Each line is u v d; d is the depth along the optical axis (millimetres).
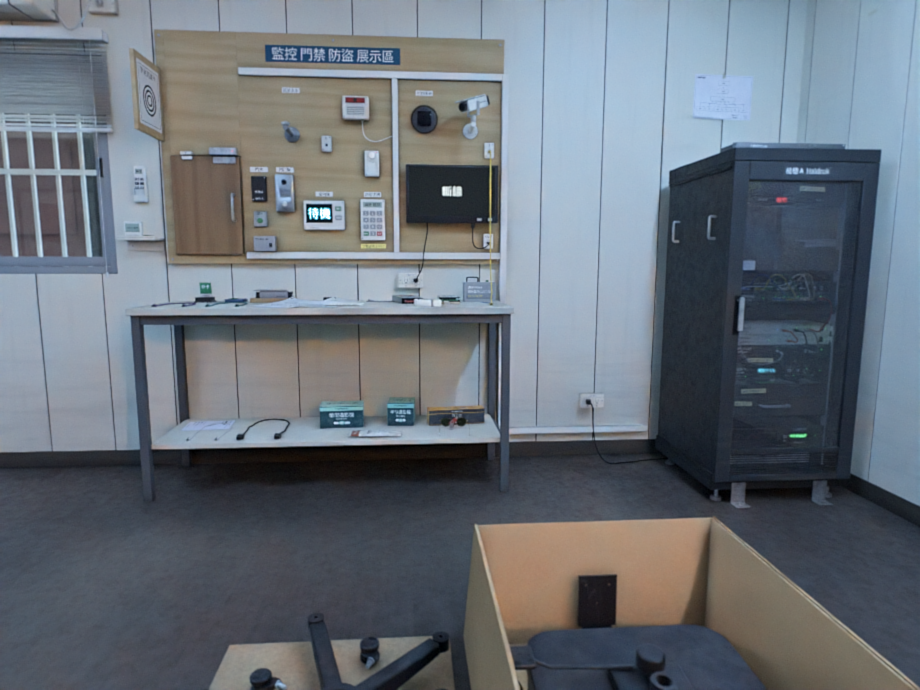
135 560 2034
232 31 2755
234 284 2912
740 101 2972
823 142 2824
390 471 2907
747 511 2445
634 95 2930
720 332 2440
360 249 2905
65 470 2913
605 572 1573
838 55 2721
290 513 2418
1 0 2497
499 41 2820
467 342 3037
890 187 2433
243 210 2868
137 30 2725
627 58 2904
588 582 1540
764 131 3002
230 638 1613
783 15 2931
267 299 2787
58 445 2956
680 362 2806
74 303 2869
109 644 1587
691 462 2688
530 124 2912
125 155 2795
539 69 2880
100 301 2876
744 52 2941
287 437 2641
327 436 2657
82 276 2854
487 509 2460
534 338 3061
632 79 2919
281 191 2817
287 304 2641
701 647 1321
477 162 2889
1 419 2918
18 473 2871
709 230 2466
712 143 2991
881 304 2485
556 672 1244
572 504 2513
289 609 1748
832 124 2763
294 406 3016
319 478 2811
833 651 1121
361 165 2851
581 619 1548
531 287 3023
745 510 2454
